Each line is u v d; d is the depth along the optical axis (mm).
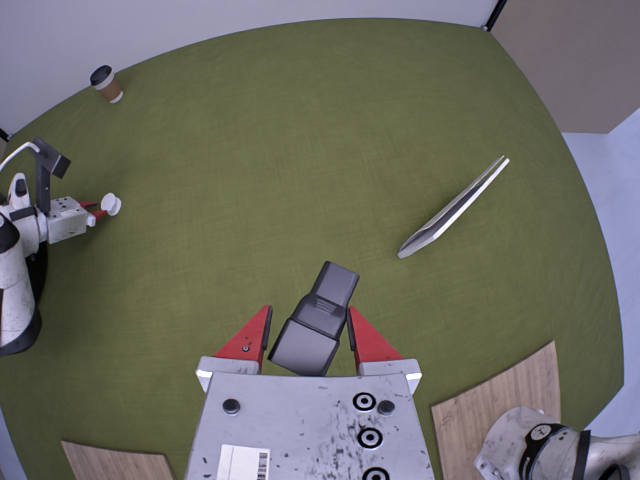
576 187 563
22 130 544
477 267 488
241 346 128
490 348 445
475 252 496
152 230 477
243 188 508
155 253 466
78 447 318
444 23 713
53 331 400
